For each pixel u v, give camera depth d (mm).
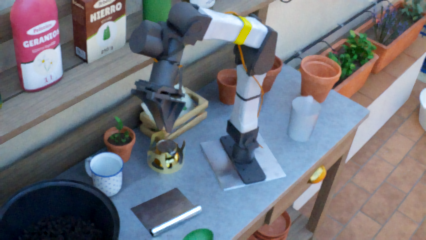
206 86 1858
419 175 2864
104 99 1580
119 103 1647
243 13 1520
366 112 1836
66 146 1455
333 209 2620
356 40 2729
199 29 1124
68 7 1225
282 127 1730
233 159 1562
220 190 1496
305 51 2567
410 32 2843
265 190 1512
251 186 1519
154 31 1088
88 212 1334
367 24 2795
